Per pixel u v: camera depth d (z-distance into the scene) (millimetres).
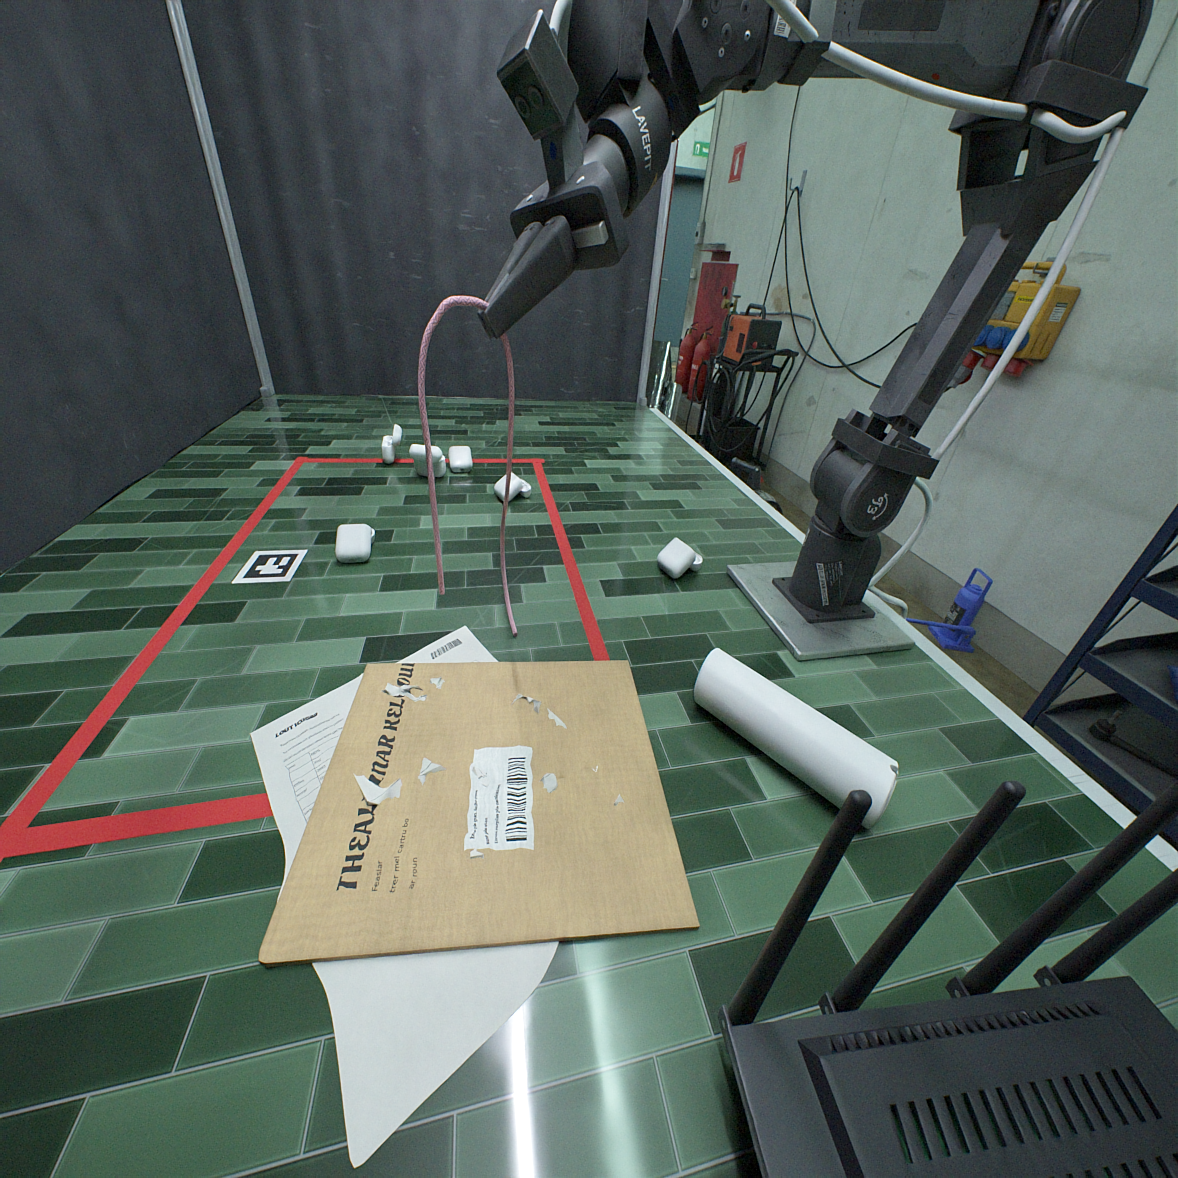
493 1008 240
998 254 369
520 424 1078
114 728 356
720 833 324
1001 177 376
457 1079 219
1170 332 1412
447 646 456
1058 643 1723
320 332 1104
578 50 315
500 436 996
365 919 263
